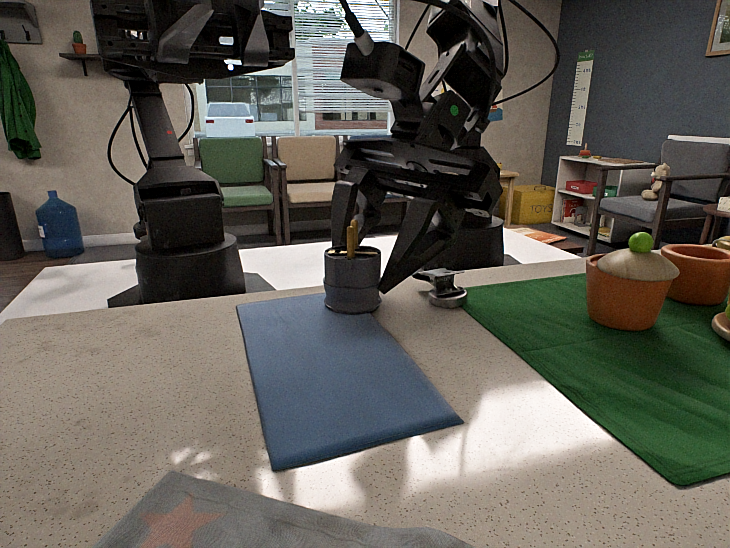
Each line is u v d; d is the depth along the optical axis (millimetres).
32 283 706
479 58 407
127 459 220
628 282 323
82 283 705
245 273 719
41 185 3640
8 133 3317
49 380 285
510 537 180
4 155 3512
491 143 4635
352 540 177
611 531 182
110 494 200
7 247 3484
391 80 318
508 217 4255
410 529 177
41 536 181
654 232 2983
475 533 181
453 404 261
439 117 385
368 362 299
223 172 3889
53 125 3542
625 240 3749
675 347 319
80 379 286
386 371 289
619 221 3671
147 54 358
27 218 3682
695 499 197
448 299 383
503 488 203
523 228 2560
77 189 3720
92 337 339
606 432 238
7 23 3264
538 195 4498
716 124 3146
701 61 3200
